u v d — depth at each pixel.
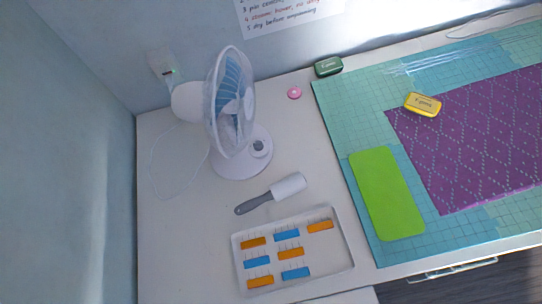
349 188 0.864
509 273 1.484
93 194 0.803
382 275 0.770
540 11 1.047
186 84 0.747
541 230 0.757
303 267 0.797
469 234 0.762
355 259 0.797
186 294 0.828
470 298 1.465
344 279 0.781
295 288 0.790
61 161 0.717
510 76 0.933
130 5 0.798
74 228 0.703
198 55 0.985
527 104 0.884
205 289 0.825
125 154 1.027
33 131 0.656
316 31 0.997
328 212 0.860
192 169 0.997
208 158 1.005
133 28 0.856
